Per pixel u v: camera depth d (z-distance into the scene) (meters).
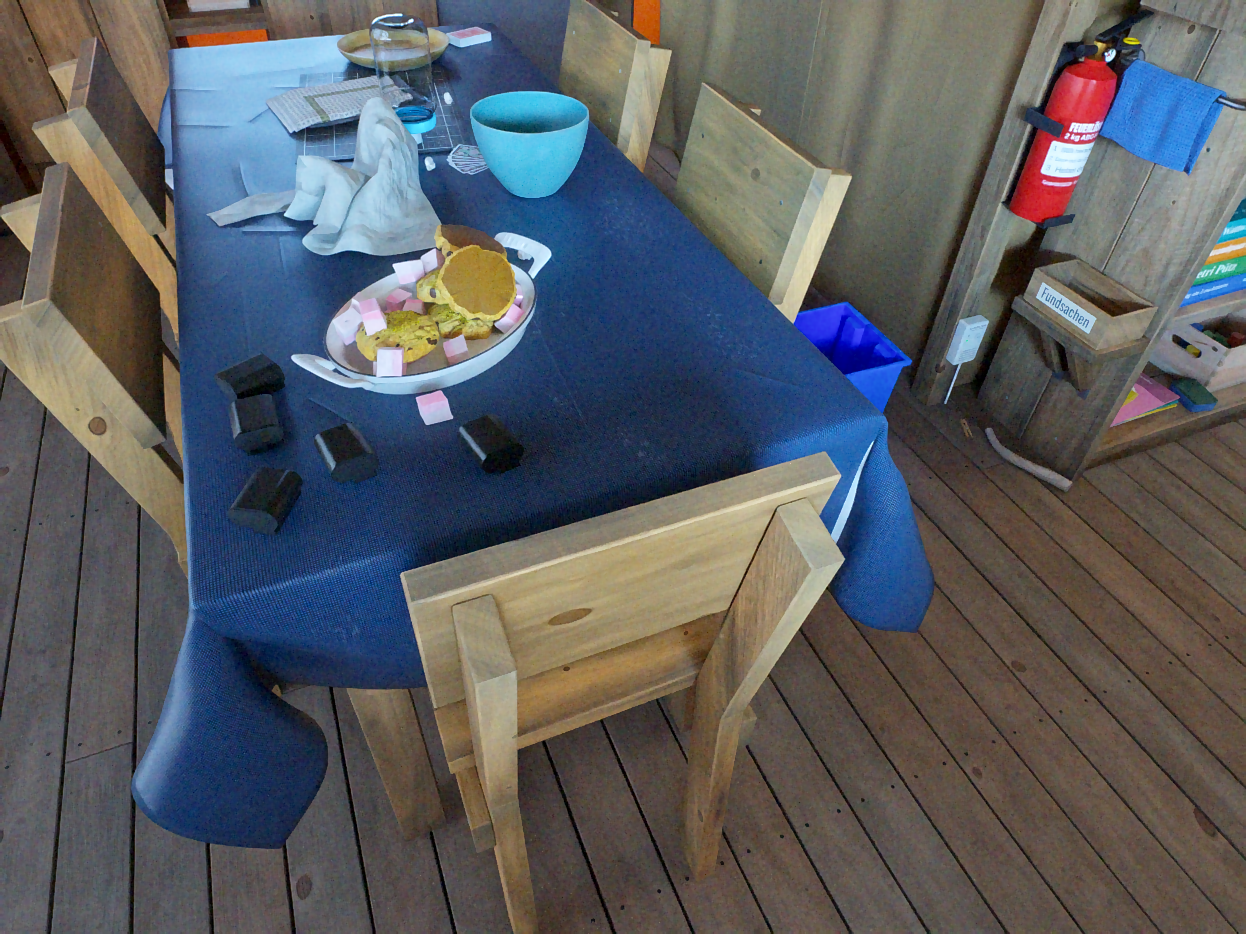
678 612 0.819
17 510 1.805
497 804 0.883
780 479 0.698
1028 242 1.944
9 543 1.736
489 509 0.791
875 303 2.305
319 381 0.936
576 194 1.307
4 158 2.629
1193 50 1.461
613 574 0.687
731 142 1.352
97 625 1.591
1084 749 1.455
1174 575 1.757
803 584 0.692
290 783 0.845
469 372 0.939
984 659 1.588
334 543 0.755
